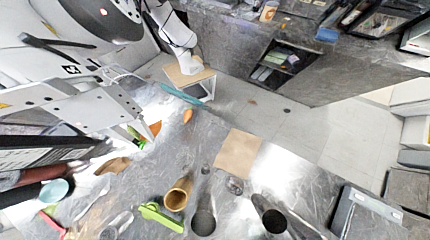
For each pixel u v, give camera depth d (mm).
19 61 120
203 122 587
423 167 1112
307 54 1304
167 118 599
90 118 186
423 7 584
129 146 542
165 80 1778
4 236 928
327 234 406
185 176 487
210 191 464
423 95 1306
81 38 165
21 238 961
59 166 486
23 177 389
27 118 1201
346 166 1249
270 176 483
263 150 526
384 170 1228
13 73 125
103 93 169
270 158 512
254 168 496
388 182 1142
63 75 142
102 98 173
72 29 153
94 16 135
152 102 640
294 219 363
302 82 1210
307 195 454
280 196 454
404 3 599
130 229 419
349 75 928
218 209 440
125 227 390
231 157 513
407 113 1419
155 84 1747
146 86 686
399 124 1434
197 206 377
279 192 459
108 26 147
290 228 347
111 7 136
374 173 1219
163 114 608
